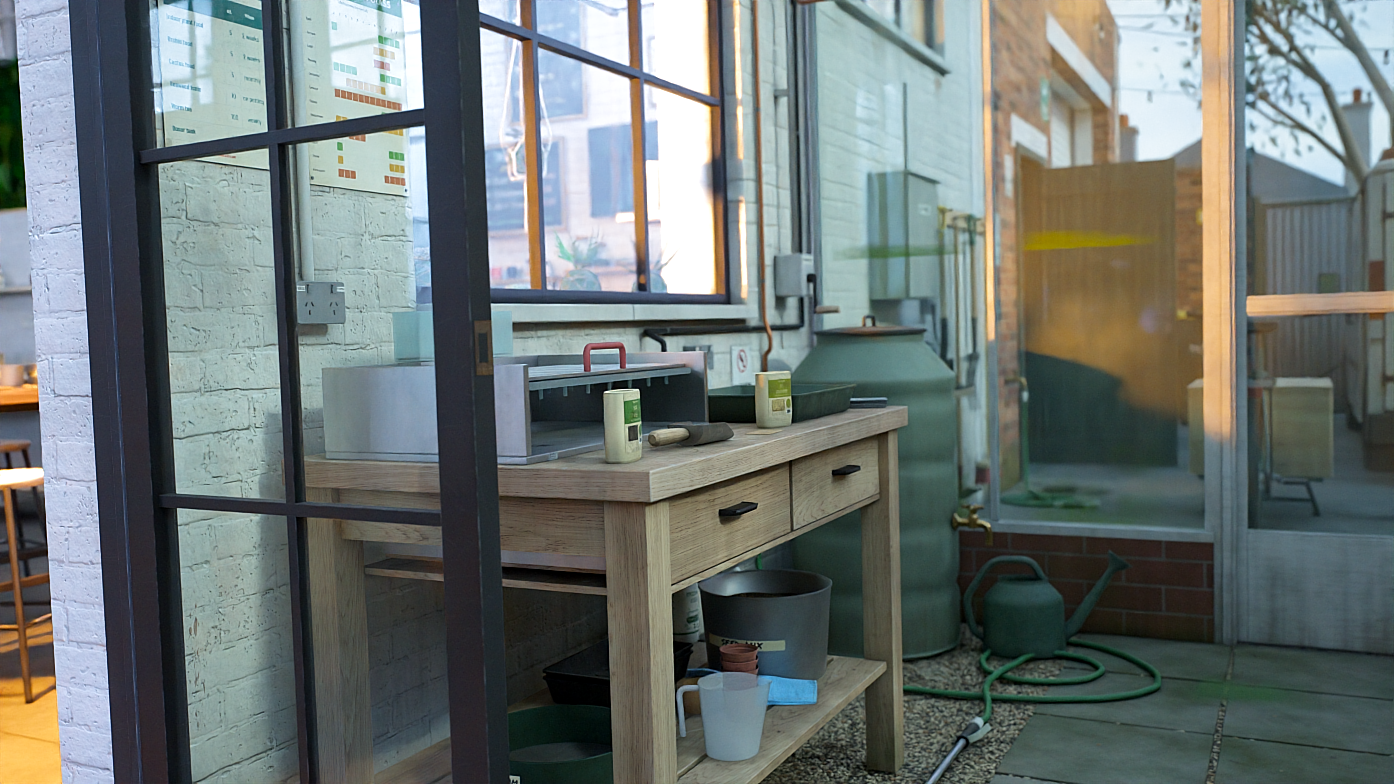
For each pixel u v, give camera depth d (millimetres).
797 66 4101
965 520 3705
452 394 1441
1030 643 3588
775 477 2154
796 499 2245
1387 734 2874
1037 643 3587
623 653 1707
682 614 2898
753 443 1983
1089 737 2915
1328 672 3379
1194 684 3307
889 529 2693
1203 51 3615
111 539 1847
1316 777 2624
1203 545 3694
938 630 3651
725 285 3758
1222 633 3694
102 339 1827
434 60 1422
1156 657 3577
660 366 2220
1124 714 3077
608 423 1738
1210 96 3614
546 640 2751
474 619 1447
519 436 1766
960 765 2772
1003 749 2867
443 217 1431
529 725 2217
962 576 4046
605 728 2212
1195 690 3254
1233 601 3673
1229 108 3592
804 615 2536
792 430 2203
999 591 3637
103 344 1827
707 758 2138
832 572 3645
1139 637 3798
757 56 3799
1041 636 3587
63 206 1897
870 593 2723
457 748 1473
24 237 7494
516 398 1764
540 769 1937
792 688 2490
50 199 1911
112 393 1807
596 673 2628
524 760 2156
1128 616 3808
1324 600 3579
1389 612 3503
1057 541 3895
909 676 3479
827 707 2401
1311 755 2754
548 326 2762
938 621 3650
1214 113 3612
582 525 1746
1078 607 3653
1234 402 3636
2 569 5577
